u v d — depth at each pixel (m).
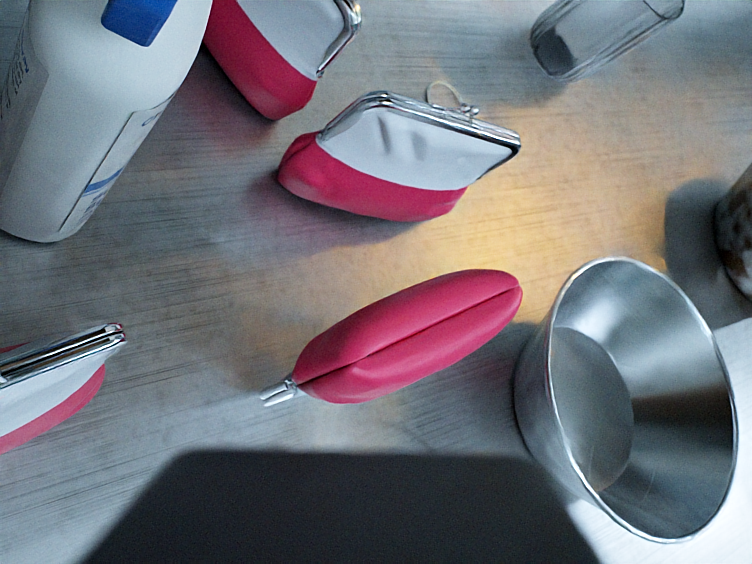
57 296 0.349
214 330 0.386
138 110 0.247
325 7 0.370
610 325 0.533
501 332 0.497
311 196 0.425
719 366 0.517
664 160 0.666
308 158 0.402
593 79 0.642
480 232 0.514
